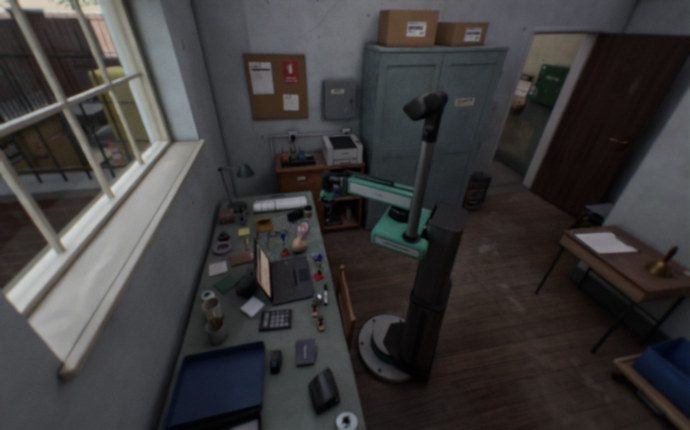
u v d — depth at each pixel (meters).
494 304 2.526
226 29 2.449
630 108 3.045
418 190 1.232
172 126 2.000
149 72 1.818
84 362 0.776
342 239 3.209
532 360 2.129
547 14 2.997
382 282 2.693
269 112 2.843
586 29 3.174
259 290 1.643
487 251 3.105
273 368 1.248
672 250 1.859
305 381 1.243
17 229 1.820
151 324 1.193
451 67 2.573
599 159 3.362
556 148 3.813
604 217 2.781
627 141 3.095
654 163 2.139
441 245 1.396
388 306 2.470
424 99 1.047
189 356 1.276
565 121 3.668
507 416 1.830
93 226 1.178
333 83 2.767
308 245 1.977
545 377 2.034
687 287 1.866
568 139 3.658
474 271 2.849
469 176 3.257
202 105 2.287
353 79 2.878
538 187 4.124
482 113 2.876
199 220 1.909
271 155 3.092
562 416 1.845
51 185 1.785
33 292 0.903
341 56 2.747
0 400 0.598
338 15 2.575
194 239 1.780
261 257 1.663
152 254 1.247
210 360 1.309
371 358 2.047
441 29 2.644
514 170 4.846
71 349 0.783
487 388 1.957
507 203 3.949
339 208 3.614
